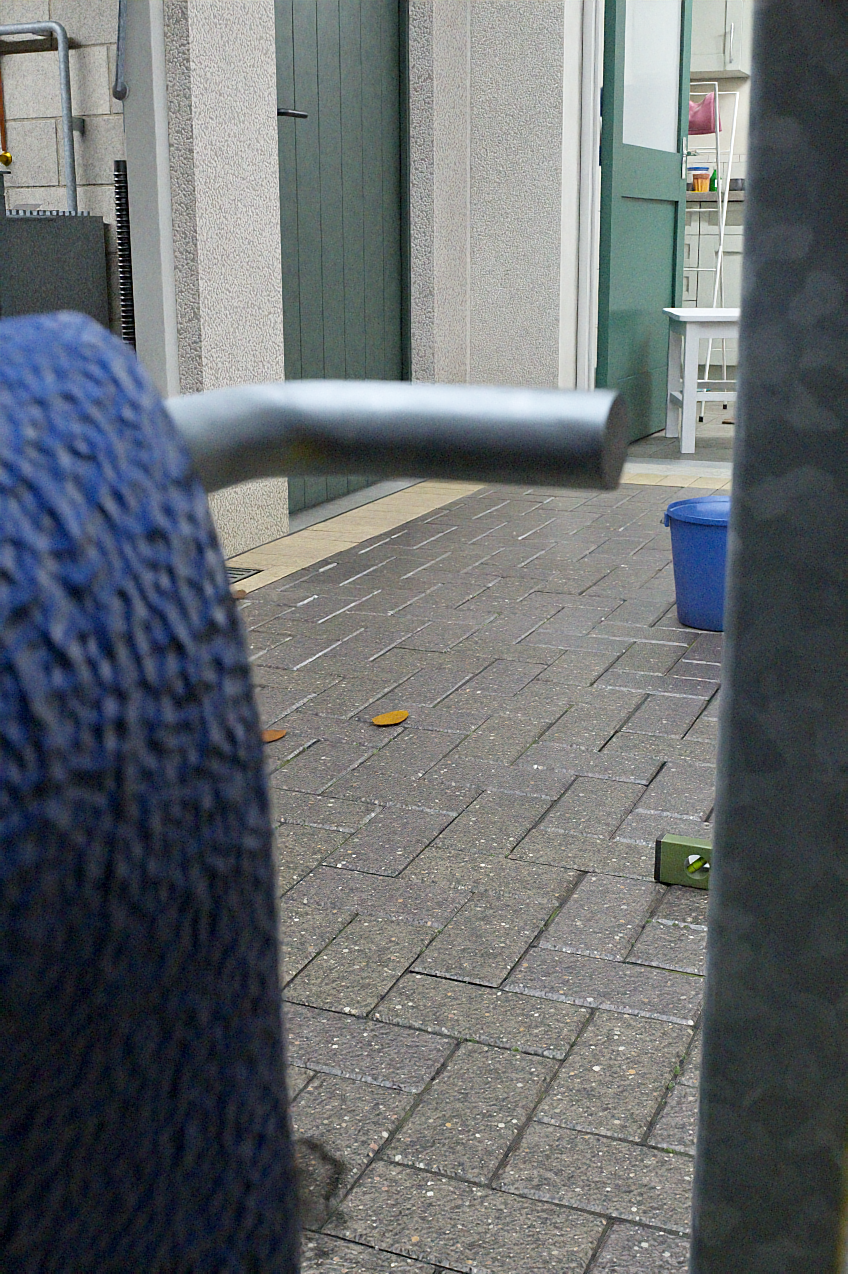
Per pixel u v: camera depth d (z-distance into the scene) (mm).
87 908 116
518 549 3466
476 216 4580
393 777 2012
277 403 177
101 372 135
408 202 4318
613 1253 1064
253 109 3293
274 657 2589
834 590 235
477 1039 1360
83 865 115
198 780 130
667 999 1425
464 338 4641
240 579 3183
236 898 137
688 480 4422
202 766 131
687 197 6418
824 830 246
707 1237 274
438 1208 1117
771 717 244
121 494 128
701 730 2195
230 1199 141
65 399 128
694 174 6757
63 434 125
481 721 2248
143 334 3182
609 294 4778
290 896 1654
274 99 3376
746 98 6802
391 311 4342
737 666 245
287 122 3646
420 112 4253
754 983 258
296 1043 1351
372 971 1484
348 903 1635
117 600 123
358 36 3961
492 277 4606
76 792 114
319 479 4011
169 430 139
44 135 4932
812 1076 258
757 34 219
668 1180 1149
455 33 4330
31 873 109
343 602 2978
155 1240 133
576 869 1726
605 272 4765
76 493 123
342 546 3513
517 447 170
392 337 4368
